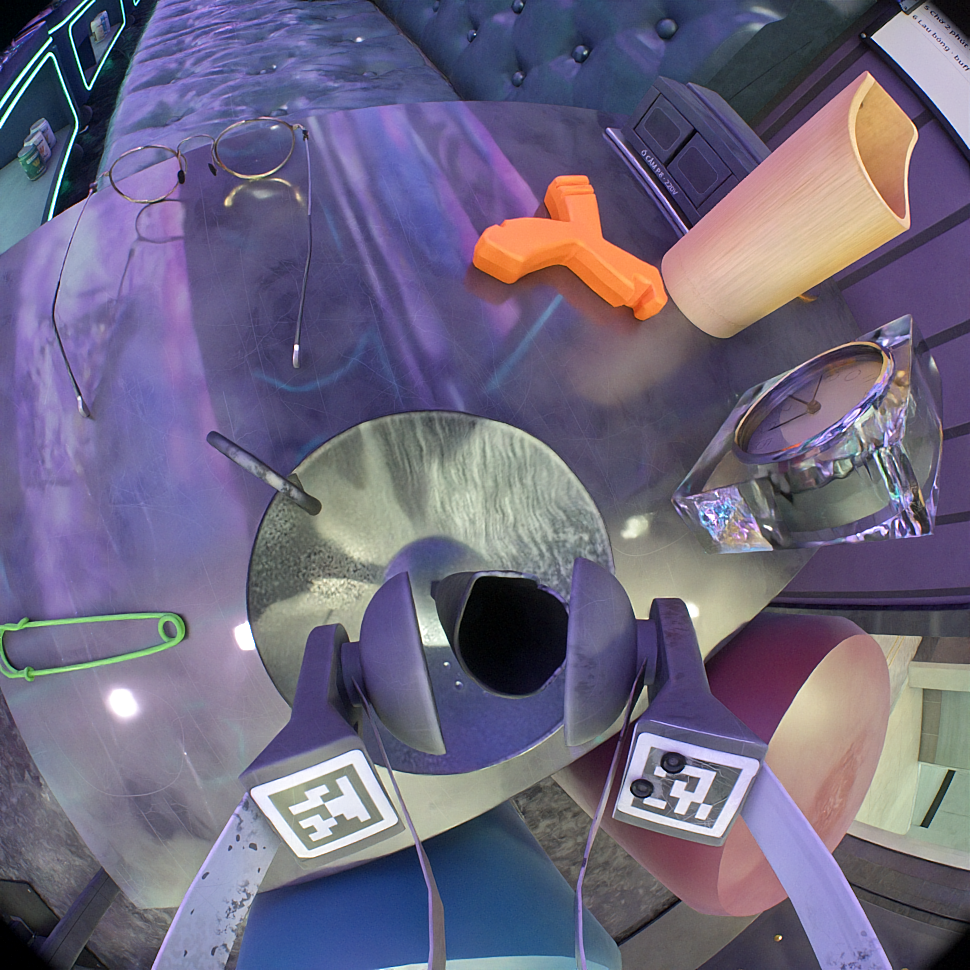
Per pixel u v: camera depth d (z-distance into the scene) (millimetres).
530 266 208
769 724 167
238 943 467
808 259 166
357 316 191
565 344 222
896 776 1254
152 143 340
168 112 364
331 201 198
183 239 169
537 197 239
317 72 437
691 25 220
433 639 174
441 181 221
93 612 131
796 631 207
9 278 125
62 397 138
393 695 65
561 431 211
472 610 124
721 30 200
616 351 231
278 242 185
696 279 230
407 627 68
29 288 132
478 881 154
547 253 207
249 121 146
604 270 216
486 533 187
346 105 440
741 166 203
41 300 136
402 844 153
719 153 211
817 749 161
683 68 262
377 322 194
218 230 176
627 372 231
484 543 187
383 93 460
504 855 188
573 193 221
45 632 118
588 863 756
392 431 163
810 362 194
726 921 616
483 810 167
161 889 104
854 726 175
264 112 419
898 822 1277
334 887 139
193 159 176
